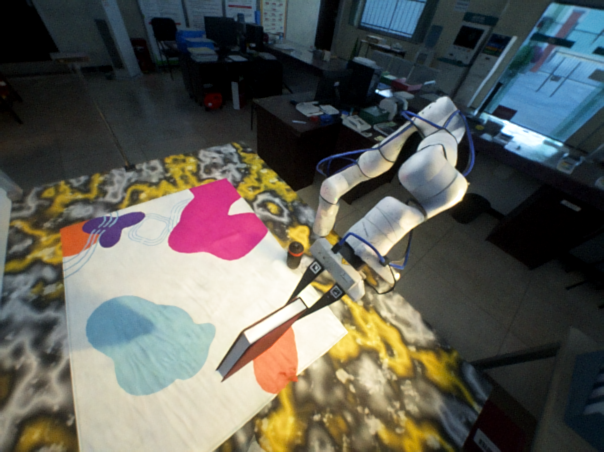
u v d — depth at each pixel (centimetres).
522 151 180.6
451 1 474.0
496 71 466.8
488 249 218.9
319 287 90.3
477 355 149.0
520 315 173.2
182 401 61.6
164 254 92.2
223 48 334.9
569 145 429.7
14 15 335.5
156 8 408.9
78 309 74.2
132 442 55.0
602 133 392.7
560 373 75.6
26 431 53.9
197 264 90.9
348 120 196.6
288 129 194.3
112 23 354.7
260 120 224.0
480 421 103.5
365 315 84.6
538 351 96.7
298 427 60.8
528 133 213.6
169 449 55.0
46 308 73.2
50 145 251.4
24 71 377.4
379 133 196.3
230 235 102.2
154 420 58.3
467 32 454.7
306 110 204.4
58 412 56.9
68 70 409.7
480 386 72.5
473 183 258.3
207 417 60.0
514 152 177.3
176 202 113.1
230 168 138.2
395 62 465.1
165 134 295.3
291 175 222.0
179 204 112.4
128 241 94.4
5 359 62.8
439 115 50.5
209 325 75.8
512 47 434.5
